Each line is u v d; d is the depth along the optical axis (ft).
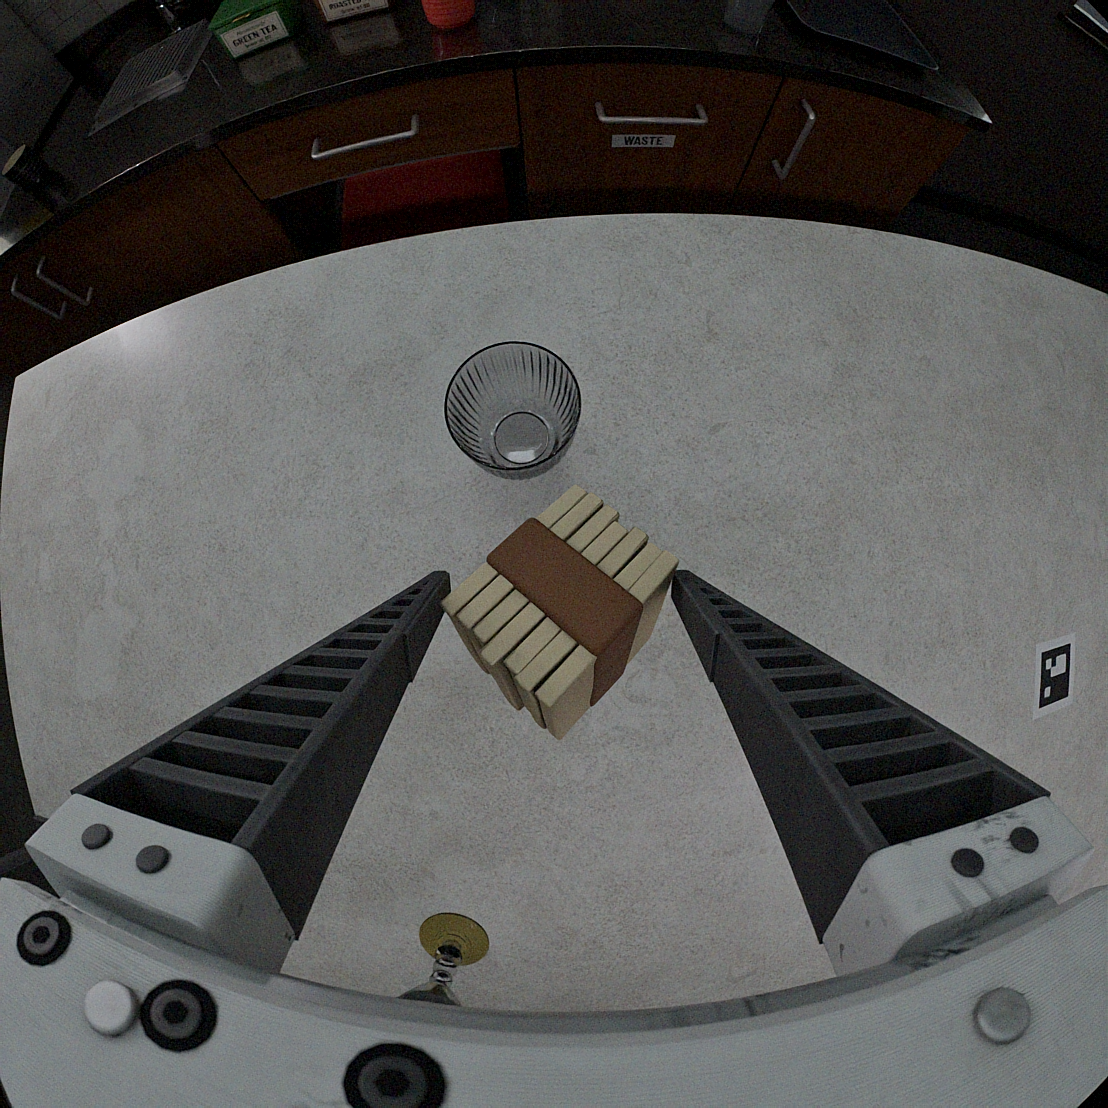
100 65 1.684
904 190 2.214
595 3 1.481
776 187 2.411
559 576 0.471
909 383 1.266
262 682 0.285
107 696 1.308
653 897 1.211
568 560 0.478
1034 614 1.203
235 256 2.575
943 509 1.240
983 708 1.196
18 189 1.616
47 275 2.009
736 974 1.178
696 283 1.308
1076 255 4.247
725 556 1.261
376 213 3.103
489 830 1.241
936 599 1.226
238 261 2.634
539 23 1.478
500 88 1.721
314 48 1.525
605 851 1.226
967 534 1.232
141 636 1.313
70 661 1.322
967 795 0.175
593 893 1.219
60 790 1.298
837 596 1.242
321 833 0.216
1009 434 1.242
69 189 1.559
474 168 3.097
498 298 1.326
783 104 1.745
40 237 1.640
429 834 1.246
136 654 1.311
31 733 1.316
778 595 1.249
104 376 1.379
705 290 1.305
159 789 0.190
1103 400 1.225
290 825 0.188
